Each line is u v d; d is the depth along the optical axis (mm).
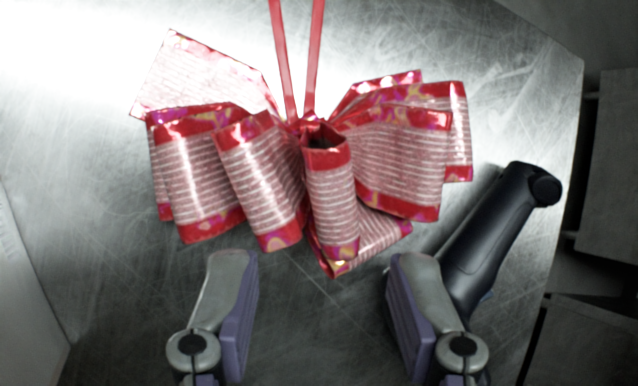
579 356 1234
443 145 190
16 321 143
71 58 188
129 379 211
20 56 175
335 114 247
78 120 193
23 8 172
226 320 92
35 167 185
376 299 268
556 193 270
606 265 1806
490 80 291
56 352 173
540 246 325
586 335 1235
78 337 199
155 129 165
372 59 254
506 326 318
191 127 170
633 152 1263
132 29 200
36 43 178
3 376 112
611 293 1857
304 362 253
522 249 316
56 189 191
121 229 207
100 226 202
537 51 309
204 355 80
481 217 260
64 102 189
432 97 212
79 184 196
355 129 215
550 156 321
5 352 121
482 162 293
